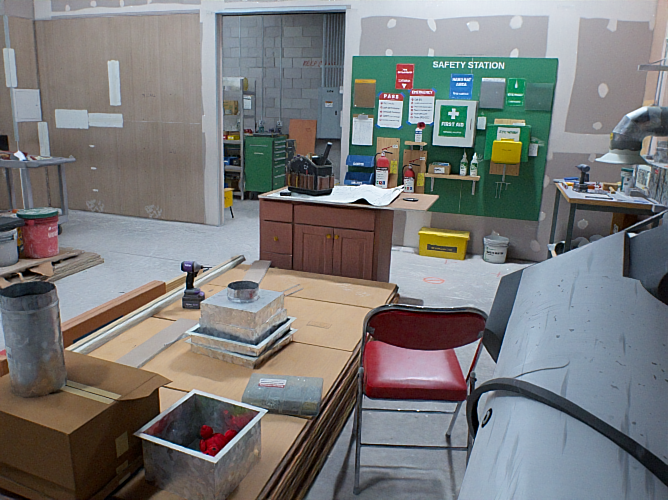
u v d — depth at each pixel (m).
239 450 1.593
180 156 6.335
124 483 1.578
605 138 4.884
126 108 6.417
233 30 11.001
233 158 8.332
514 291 0.286
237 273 3.669
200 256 5.119
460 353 3.238
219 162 6.250
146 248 5.334
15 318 1.430
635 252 0.239
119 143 6.564
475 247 5.496
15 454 1.442
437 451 2.286
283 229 3.873
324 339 2.668
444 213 5.515
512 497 0.160
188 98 6.126
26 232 4.255
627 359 0.188
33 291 1.563
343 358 2.470
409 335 1.813
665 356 0.191
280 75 10.890
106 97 6.470
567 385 0.185
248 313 2.336
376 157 5.573
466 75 5.125
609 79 4.763
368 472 2.138
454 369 2.080
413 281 4.587
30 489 1.463
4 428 1.433
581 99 4.873
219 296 2.501
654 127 2.683
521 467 0.167
